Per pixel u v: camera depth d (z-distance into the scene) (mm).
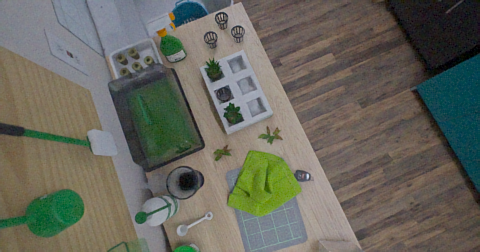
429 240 1607
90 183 550
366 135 1746
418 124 1750
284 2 1961
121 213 619
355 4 1940
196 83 902
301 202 814
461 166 1688
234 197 808
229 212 814
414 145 1723
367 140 1739
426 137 1731
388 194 1667
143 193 818
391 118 1763
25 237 358
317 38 1895
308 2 1955
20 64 494
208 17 951
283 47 1889
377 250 1604
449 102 1506
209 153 852
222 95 886
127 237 601
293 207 809
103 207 560
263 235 795
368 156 1718
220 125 870
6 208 349
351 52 1866
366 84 1816
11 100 435
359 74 1832
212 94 844
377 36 1884
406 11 1733
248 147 853
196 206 821
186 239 802
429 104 1657
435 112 1637
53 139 436
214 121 873
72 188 490
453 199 1650
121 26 999
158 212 666
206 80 854
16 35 541
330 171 1706
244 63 907
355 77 1828
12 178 376
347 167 1708
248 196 804
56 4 766
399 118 1762
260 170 799
